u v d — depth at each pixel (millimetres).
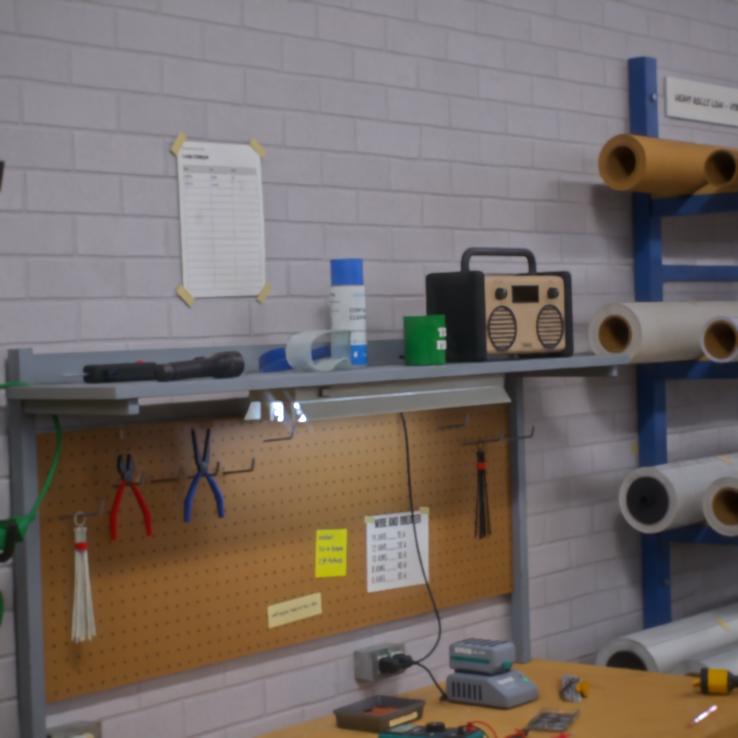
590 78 4212
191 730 3155
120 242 3031
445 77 3761
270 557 3285
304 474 3361
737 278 4760
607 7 4274
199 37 3184
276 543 3298
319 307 3436
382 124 3593
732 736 3265
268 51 3327
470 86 3831
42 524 2860
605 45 4266
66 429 2933
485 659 3482
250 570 3242
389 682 3597
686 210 4267
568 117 4135
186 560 3114
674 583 4507
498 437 3861
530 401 4003
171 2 3130
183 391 2725
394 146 3623
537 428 4025
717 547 4687
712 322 4020
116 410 2667
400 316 3634
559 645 4089
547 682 3690
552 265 4078
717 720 3297
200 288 3177
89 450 2940
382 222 3590
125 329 3038
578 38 4172
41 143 2896
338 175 3484
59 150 2926
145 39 3080
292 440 3335
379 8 3588
